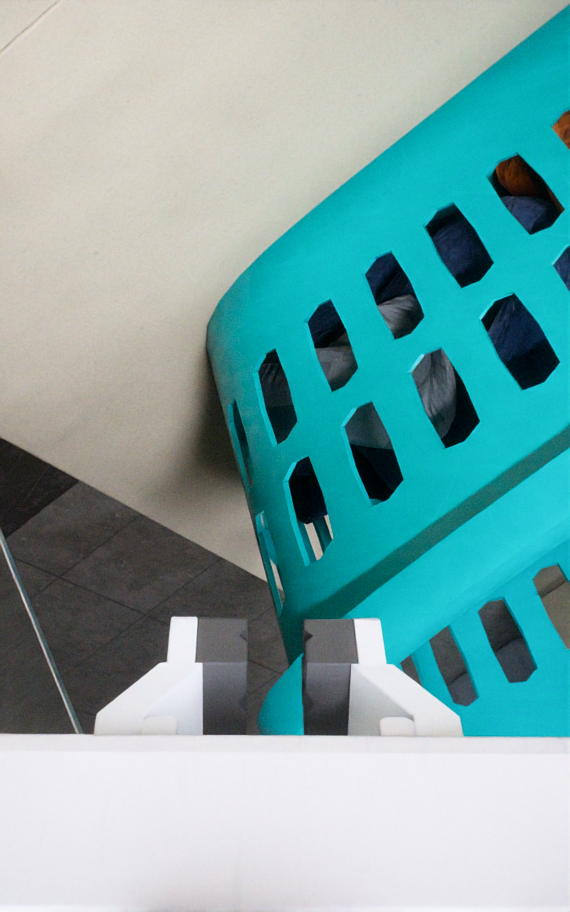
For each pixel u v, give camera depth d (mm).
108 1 610
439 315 686
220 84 674
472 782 213
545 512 584
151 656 3095
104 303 755
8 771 213
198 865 196
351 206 754
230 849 199
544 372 703
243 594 3062
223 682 256
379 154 760
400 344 691
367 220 743
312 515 827
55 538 2588
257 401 742
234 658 256
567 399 624
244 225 756
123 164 686
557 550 936
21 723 581
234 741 221
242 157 717
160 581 2868
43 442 823
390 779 213
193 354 821
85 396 808
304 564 678
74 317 753
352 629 265
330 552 666
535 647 924
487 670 923
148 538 2725
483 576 589
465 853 200
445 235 735
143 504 917
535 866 198
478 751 219
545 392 632
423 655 910
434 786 212
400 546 639
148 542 2736
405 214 729
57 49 618
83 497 2528
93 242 717
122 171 689
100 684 3090
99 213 703
